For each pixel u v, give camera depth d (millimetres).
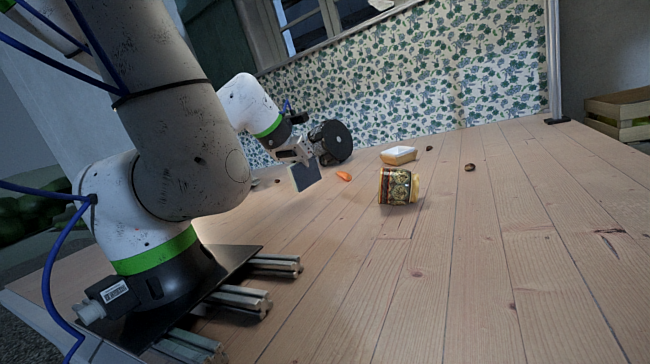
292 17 5697
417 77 1212
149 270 415
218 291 434
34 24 366
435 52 1142
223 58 1795
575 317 251
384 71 1267
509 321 266
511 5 975
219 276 459
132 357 386
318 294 392
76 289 693
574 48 1068
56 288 744
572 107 1140
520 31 992
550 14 785
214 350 306
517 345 242
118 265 411
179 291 431
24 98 3617
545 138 758
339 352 289
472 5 1026
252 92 601
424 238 452
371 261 432
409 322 300
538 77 1019
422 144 1141
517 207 460
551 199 453
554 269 311
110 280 405
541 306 272
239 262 488
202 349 319
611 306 251
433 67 1167
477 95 1132
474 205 510
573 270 302
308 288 412
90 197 358
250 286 466
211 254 517
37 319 595
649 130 831
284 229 672
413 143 1214
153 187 335
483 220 452
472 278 335
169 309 404
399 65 1227
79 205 385
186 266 448
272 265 461
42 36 383
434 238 443
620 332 228
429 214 527
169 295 424
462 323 279
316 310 361
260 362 306
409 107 1279
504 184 557
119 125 2809
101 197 363
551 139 736
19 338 2331
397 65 1231
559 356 224
